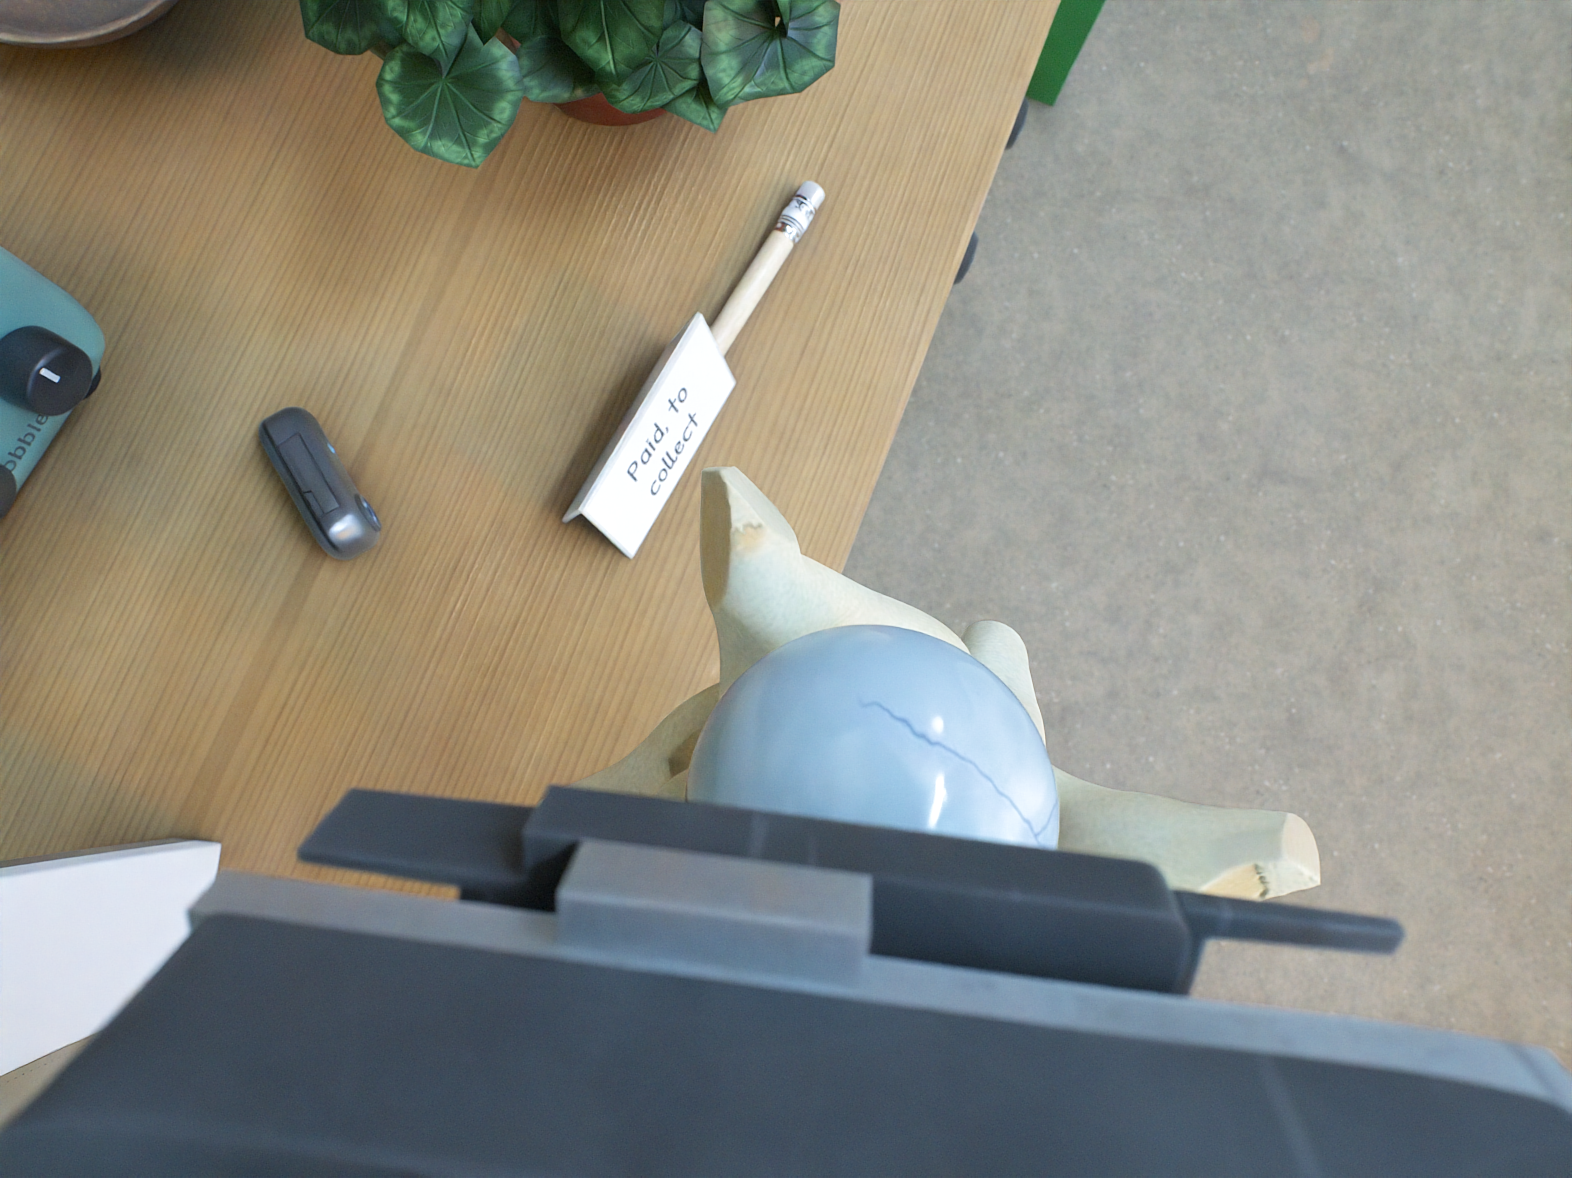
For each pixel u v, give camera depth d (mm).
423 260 422
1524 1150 67
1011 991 76
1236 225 1432
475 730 395
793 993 74
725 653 195
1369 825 1316
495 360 418
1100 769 1310
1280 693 1336
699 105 321
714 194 433
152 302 414
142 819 384
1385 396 1405
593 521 370
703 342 383
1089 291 1406
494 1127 62
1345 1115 67
